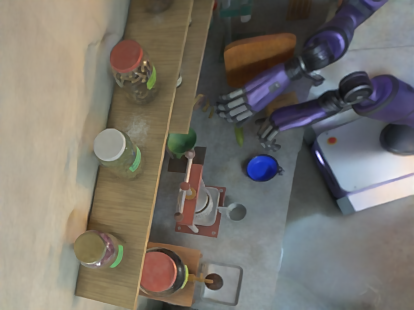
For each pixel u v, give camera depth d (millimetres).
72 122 1125
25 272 1010
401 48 2518
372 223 2447
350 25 1645
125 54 1125
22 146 912
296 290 2546
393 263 2386
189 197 1626
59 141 1071
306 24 1944
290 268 2574
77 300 1359
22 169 926
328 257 2505
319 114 1567
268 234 1881
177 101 1614
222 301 1913
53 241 1127
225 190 1970
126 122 1326
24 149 922
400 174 2198
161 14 1327
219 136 2026
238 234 1931
